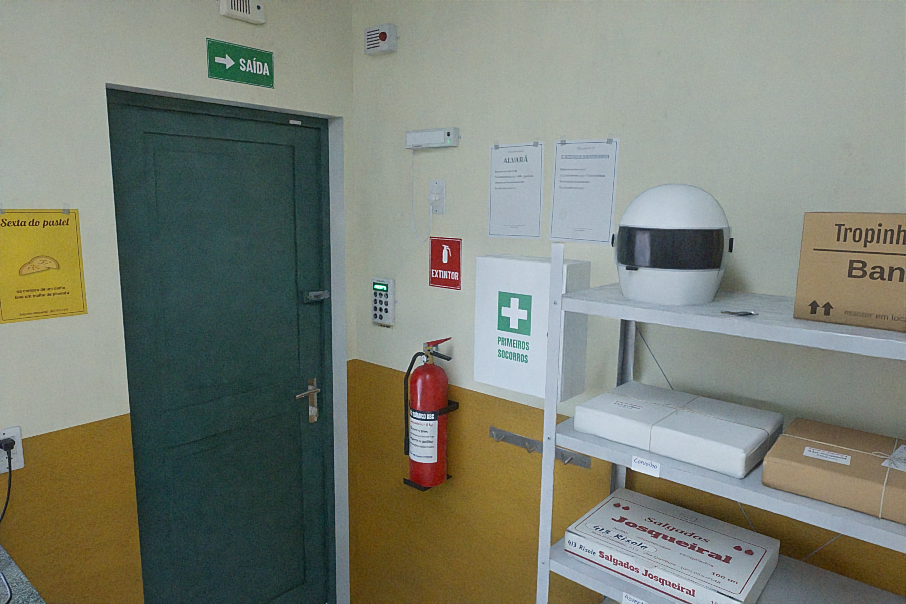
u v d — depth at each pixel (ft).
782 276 4.805
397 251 7.583
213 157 6.897
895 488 3.388
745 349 5.047
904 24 4.140
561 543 5.042
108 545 6.124
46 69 5.247
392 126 7.390
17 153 5.162
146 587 6.870
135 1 5.717
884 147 4.289
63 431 5.686
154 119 6.336
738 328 3.702
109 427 5.995
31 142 5.228
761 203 4.842
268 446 7.925
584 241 5.876
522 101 6.163
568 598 6.501
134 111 6.178
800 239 4.694
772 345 4.910
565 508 6.393
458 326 7.070
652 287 4.199
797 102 4.602
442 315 7.214
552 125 5.973
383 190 7.620
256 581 8.034
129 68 5.746
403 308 7.630
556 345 4.542
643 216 4.192
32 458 5.519
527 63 6.075
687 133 5.150
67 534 5.820
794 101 4.614
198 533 7.313
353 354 8.309
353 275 8.142
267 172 7.439
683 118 5.157
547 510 4.769
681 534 4.806
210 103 6.680
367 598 8.807
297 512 8.429
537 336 5.814
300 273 7.948
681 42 5.097
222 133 6.915
